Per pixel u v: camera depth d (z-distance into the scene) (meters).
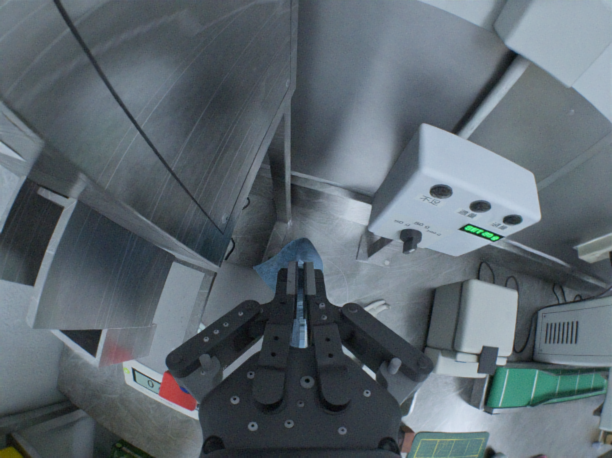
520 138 0.217
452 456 0.357
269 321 0.119
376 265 0.512
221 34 0.080
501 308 0.356
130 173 0.063
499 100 0.177
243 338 0.129
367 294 0.495
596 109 0.126
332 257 0.519
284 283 0.154
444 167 0.180
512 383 0.355
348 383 0.082
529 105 0.175
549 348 0.390
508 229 0.205
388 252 0.443
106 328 0.127
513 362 0.394
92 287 0.112
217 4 0.067
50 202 0.121
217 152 0.117
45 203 0.117
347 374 0.085
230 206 0.159
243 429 0.070
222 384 0.086
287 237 0.530
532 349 0.444
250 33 0.101
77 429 0.445
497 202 0.177
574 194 0.239
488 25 0.130
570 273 0.417
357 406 0.080
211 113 0.098
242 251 0.516
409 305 0.488
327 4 0.167
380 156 0.352
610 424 0.137
